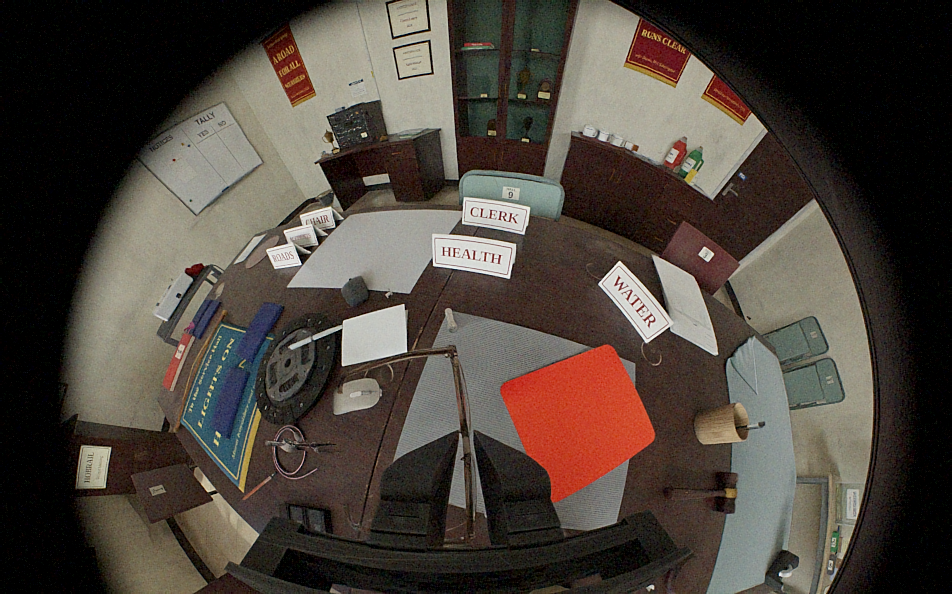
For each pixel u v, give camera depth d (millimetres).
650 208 1163
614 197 1225
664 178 849
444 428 317
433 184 1557
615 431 320
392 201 1702
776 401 369
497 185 565
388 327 351
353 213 503
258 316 362
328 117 659
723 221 1025
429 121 1002
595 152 899
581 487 295
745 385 373
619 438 317
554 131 988
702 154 578
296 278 410
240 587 212
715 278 584
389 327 351
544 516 62
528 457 87
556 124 917
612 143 821
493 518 91
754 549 241
